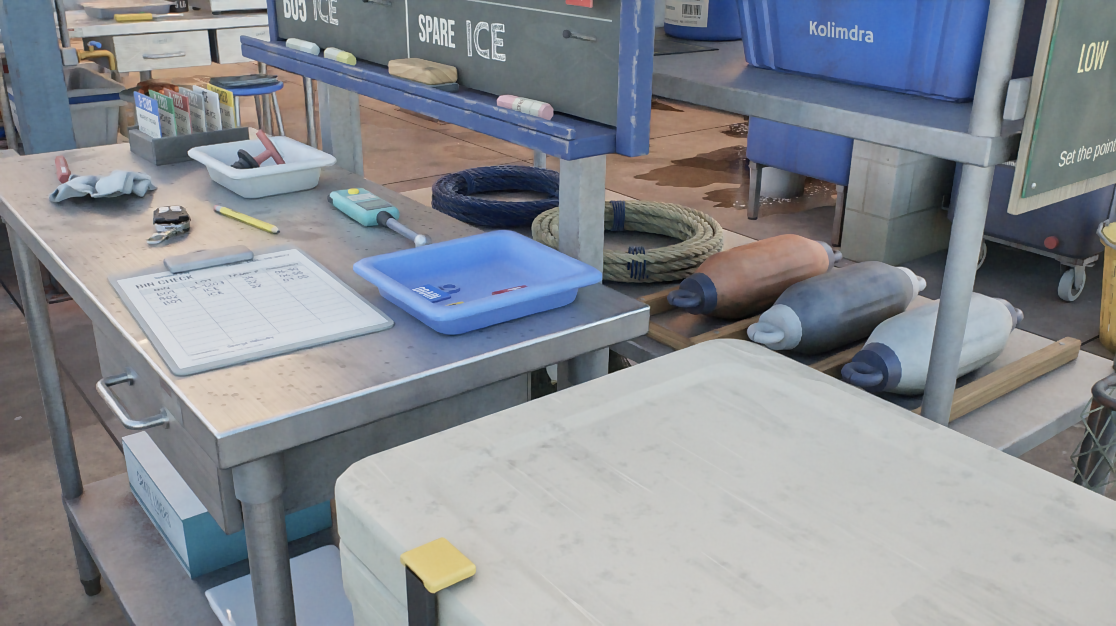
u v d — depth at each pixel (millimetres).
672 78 1368
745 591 618
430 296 1123
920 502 712
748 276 1602
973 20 1145
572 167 1274
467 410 1145
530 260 1197
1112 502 709
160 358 985
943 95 1216
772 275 1629
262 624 989
